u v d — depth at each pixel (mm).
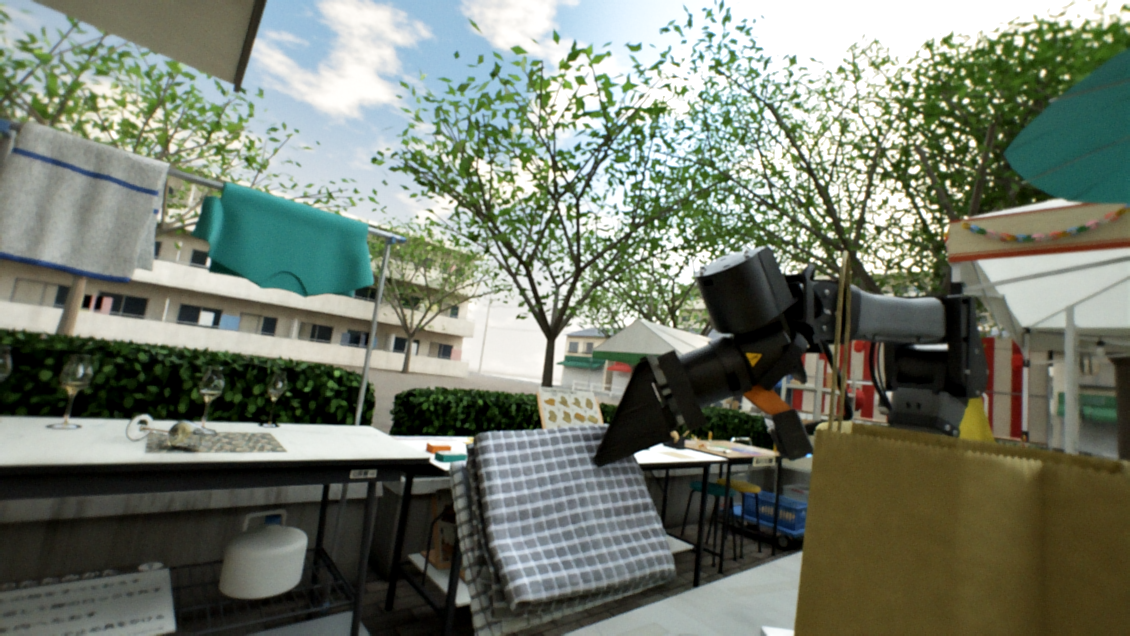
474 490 382
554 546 363
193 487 1121
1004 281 2008
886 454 155
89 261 1389
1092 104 1233
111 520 1559
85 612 1175
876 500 154
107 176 1404
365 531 1403
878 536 152
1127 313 3543
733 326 420
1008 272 2851
